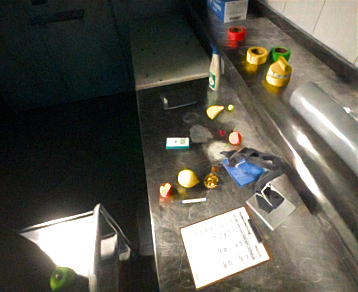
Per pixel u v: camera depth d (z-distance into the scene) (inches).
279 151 41.12
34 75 101.68
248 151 32.77
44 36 91.48
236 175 40.36
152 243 66.86
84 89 112.69
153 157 44.61
